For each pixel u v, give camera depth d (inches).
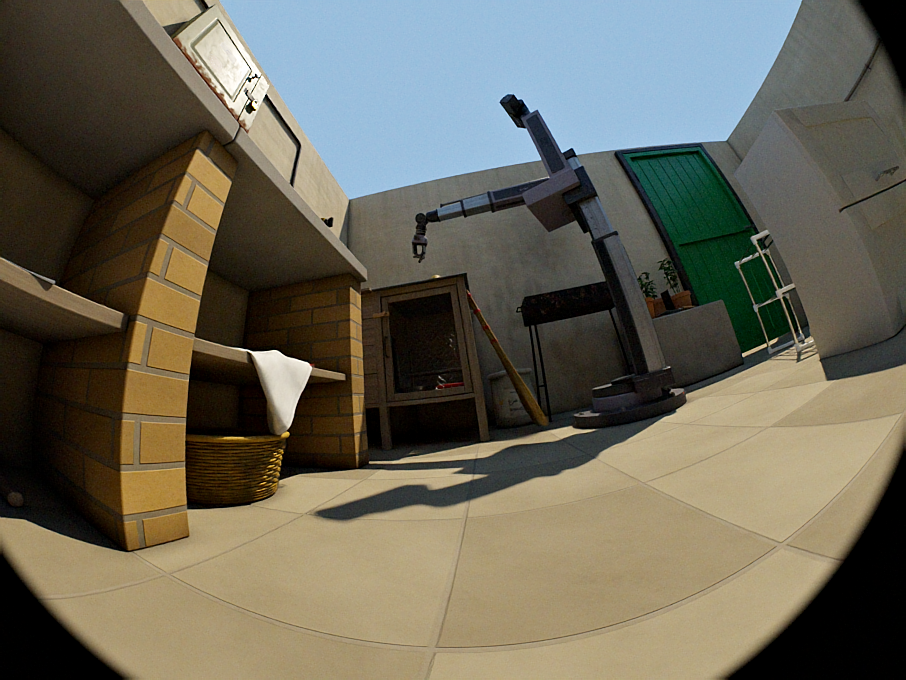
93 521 7.15
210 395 34.26
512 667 3.48
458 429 68.50
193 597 5.38
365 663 3.98
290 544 11.77
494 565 9.24
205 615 4.63
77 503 7.65
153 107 15.62
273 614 5.74
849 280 13.59
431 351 76.55
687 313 52.91
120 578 4.47
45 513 5.33
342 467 32.72
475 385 49.14
